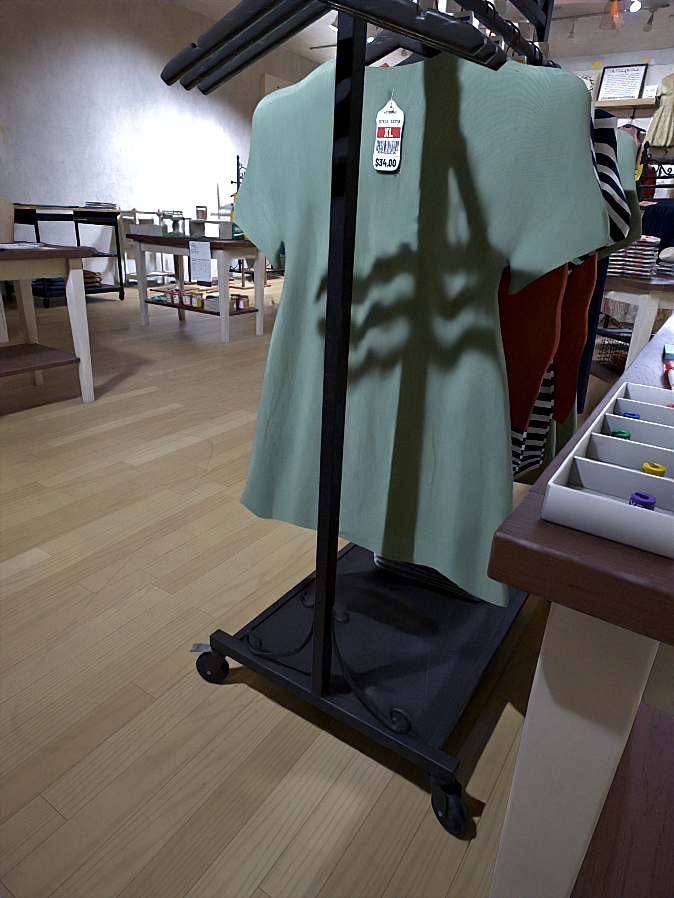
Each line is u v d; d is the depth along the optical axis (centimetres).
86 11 600.3
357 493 105.0
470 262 81.3
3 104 557.1
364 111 82.8
